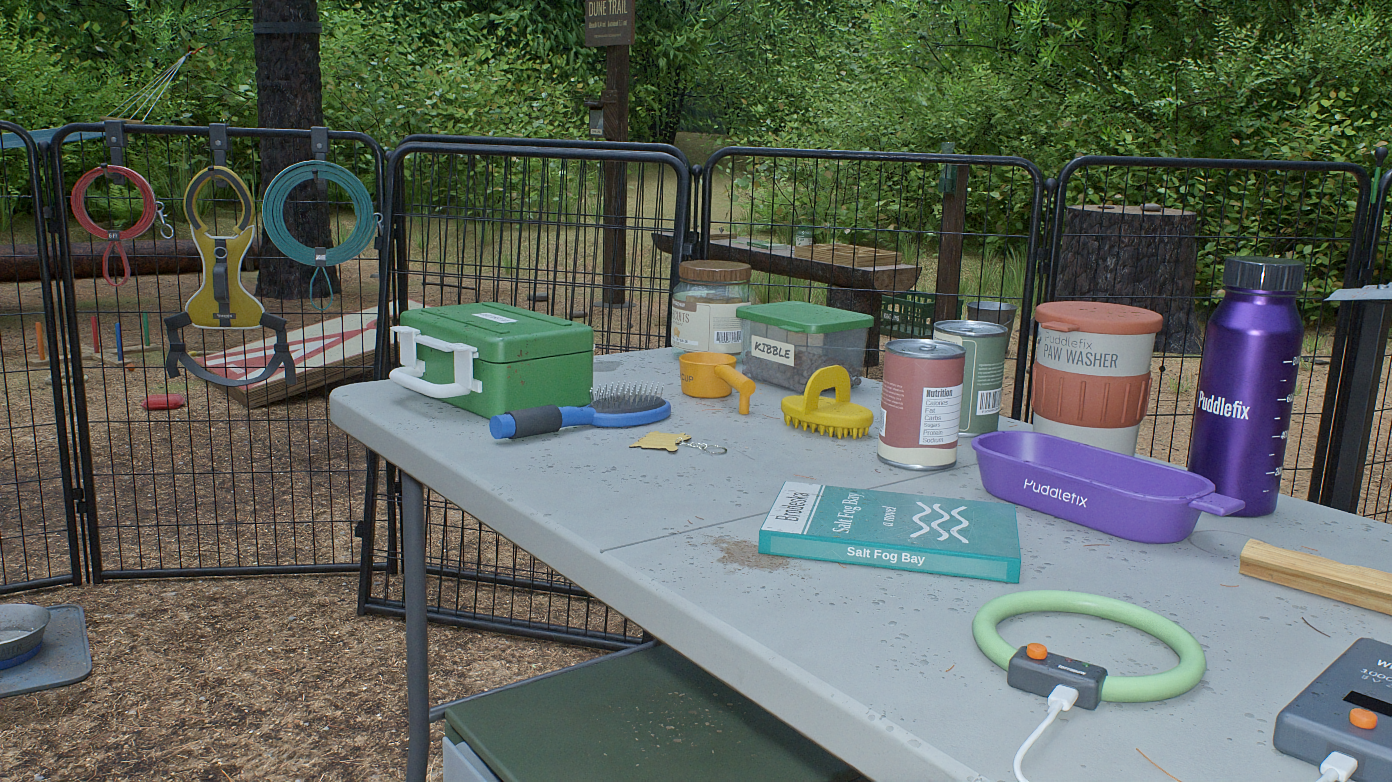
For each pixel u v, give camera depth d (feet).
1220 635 2.450
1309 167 7.301
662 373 4.737
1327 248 21.312
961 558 2.697
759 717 4.037
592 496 3.197
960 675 2.233
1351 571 2.633
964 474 3.510
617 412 3.891
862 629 2.419
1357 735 1.908
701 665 2.488
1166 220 18.053
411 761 4.587
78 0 28.012
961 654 2.321
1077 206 19.311
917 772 1.982
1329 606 2.621
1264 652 2.377
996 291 22.519
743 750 3.825
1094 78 25.497
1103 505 2.995
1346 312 7.589
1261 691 2.212
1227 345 3.128
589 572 2.830
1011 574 2.680
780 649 2.316
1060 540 2.978
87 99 25.766
